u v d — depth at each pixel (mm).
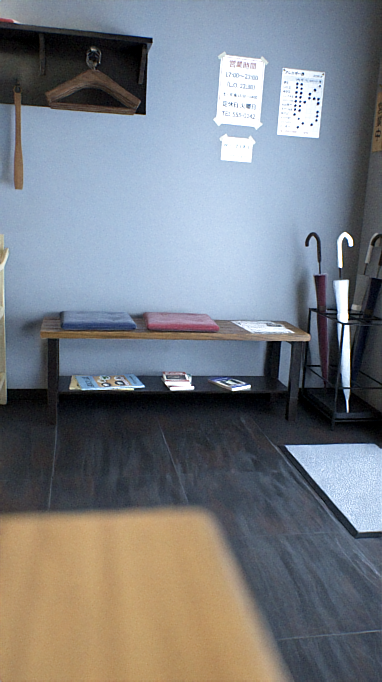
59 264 2893
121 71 2742
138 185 2881
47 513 1926
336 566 1717
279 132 2946
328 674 1311
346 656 1367
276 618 1483
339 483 2232
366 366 3066
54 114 2747
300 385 3256
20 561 90
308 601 1555
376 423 2936
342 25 2893
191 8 2756
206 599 84
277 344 3112
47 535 97
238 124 2903
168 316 2875
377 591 1612
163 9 2736
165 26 2752
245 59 2845
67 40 2598
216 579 88
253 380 3041
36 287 2897
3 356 2845
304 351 3218
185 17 2760
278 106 2920
